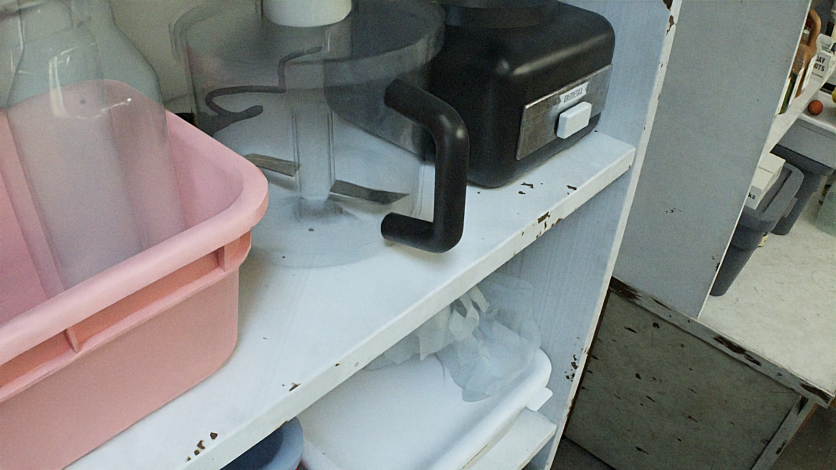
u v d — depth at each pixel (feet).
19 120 1.020
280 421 0.983
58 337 0.676
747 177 4.390
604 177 1.588
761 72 3.992
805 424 7.416
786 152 5.678
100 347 0.737
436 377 2.128
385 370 2.141
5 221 1.058
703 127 4.473
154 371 0.841
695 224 4.861
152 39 1.657
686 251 5.021
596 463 6.983
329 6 1.062
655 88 1.582
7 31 0.992
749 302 5.421
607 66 1.525
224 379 0.981
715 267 4.889
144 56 1.662
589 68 1.465
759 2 3.790
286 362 1.019
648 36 1.519
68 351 0.694
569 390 2.286
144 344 0.798
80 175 1.149
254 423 0.932
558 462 6.984
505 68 1.255
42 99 1.046
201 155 0.911
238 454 0.935
